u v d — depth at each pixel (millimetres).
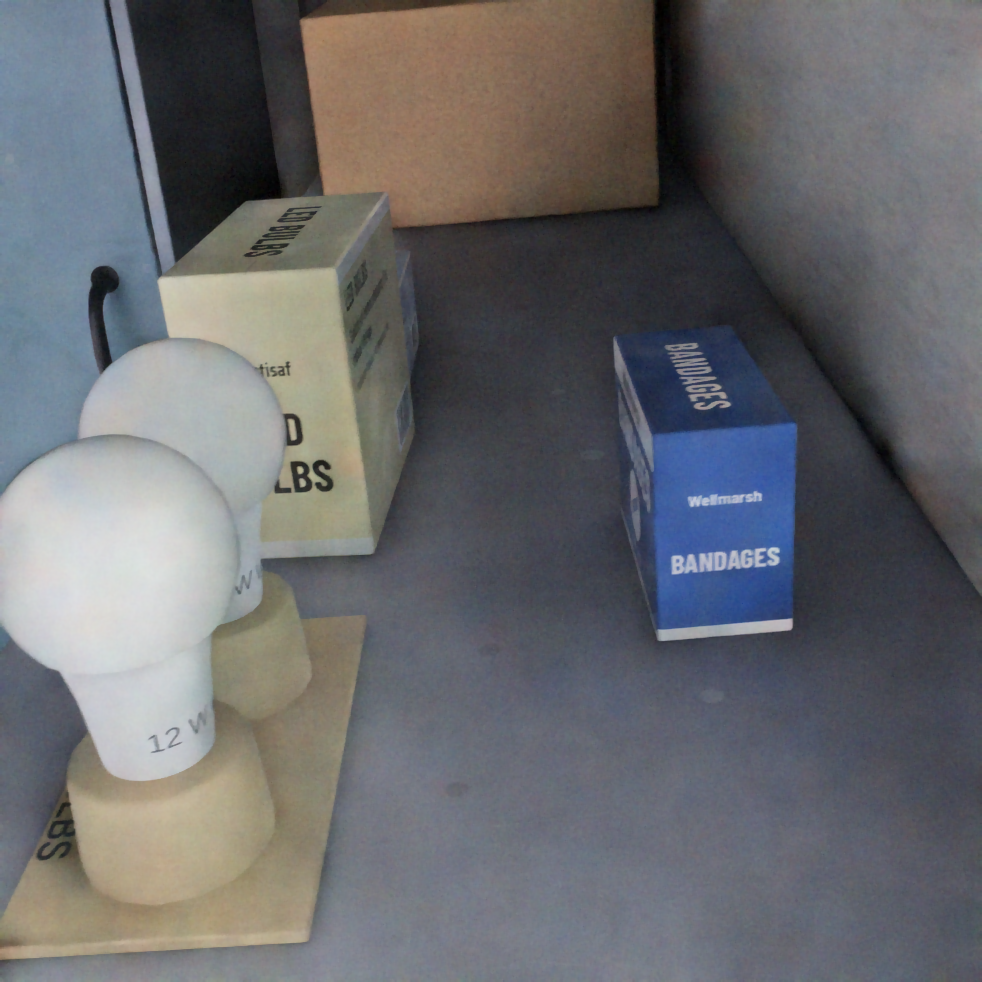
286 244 478
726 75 966
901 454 573
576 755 366
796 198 752
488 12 918
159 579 282
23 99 875
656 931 302
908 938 294
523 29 923
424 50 928
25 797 369
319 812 346
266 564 491
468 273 851
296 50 1291
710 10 1020
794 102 739
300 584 474
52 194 903
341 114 947
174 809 310
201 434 346
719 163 1030
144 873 315
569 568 468
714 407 402
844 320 659
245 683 383
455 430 599
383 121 949
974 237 460
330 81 937
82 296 934
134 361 354
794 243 767
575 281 812
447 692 401
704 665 403
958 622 414
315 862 328
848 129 624
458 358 694
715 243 869
